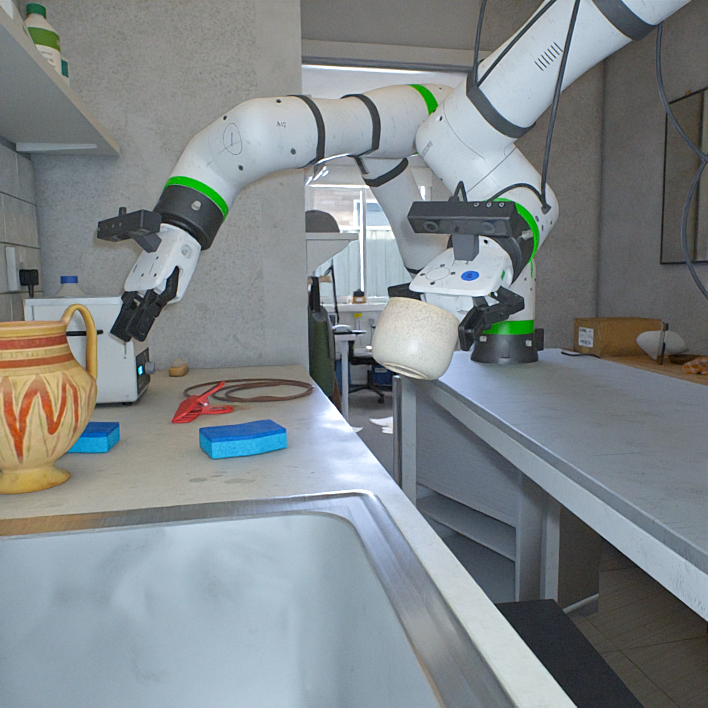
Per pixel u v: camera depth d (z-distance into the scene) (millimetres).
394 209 1360
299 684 578
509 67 707
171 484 659
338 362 6252
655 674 1695
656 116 2485
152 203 1470
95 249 1456
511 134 759
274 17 1476
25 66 833
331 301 6277
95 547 536
